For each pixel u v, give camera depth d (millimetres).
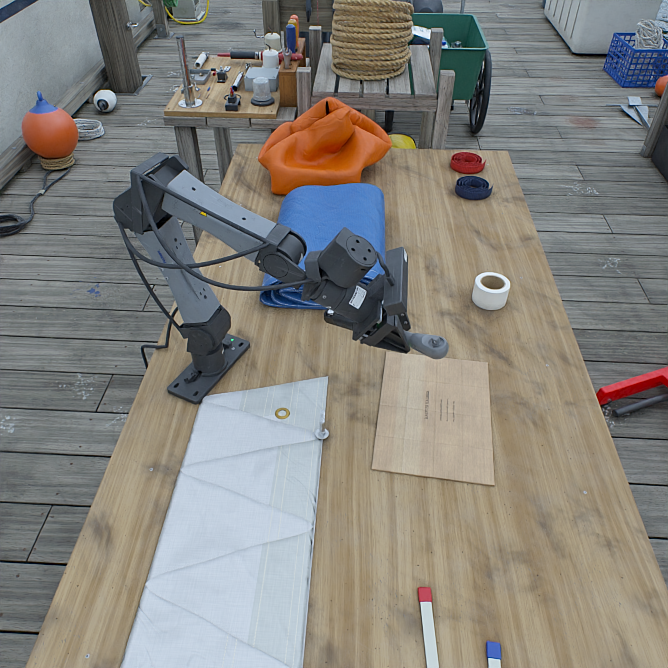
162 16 5262
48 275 2719
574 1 4998
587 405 1123
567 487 990
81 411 2126
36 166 3514
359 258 863
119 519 944
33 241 2925
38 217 3091
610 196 3271
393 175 1804
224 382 1164
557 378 1175
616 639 812
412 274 1430
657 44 4462
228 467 1011
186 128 1984
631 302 2587
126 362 2304
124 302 2575
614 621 830
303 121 1712
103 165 3530
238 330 1278
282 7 3371
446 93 1864
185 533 920
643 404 2107
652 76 4532
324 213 1471
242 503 958
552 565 889
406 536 923
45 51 4307
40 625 1575
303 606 838
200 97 2005
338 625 824
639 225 3049
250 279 1413
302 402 1125
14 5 3914
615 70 4756
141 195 861
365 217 1439
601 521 944
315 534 925
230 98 1903
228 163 2602
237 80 2062
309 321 1301
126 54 4272
